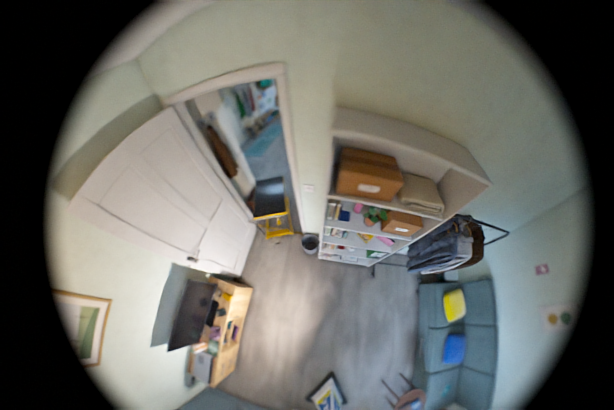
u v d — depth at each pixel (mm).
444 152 395
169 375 507
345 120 435
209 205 1129
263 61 360
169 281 785
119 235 349
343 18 200
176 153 658
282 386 1118
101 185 221
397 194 731
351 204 1118
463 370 766
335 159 791
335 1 147
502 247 981
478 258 700
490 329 728
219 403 717
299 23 226
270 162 3108
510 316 620
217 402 718
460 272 1642
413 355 1299
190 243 945
